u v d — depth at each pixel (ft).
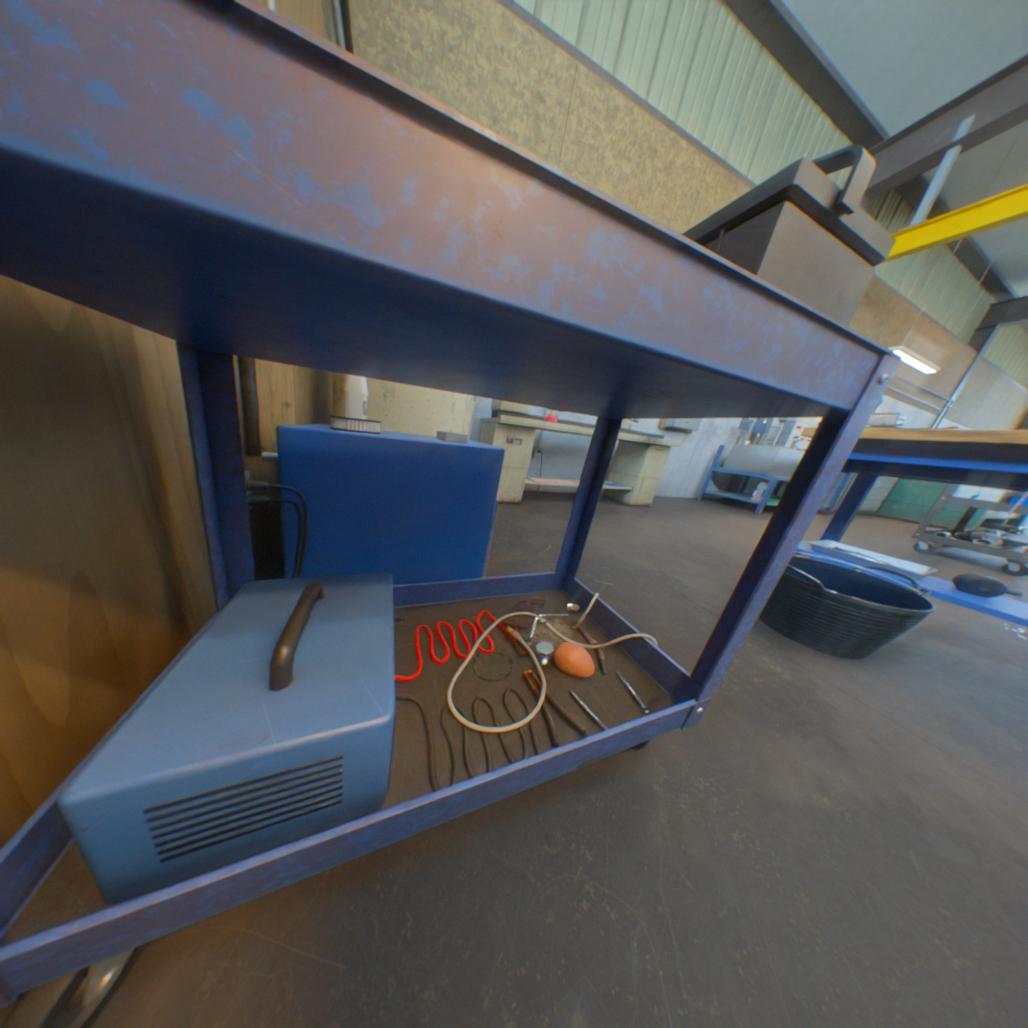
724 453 12.185
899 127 9.396
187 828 0.743
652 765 1.608
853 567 3.572
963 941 1.114
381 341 0.804
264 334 0.885
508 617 2.085
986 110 7.886
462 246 0.445
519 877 1.141
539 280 0.500
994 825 1.517
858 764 1.753
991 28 7.246
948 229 8.331
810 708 2.125
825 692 2.298
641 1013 0.894
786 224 0.801
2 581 0.836
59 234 0.431
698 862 1.244
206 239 0.396
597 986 0.930
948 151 8.350
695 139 7.414
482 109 5.787
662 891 1.149
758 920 1.105
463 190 0.422
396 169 0.390
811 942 1.069
